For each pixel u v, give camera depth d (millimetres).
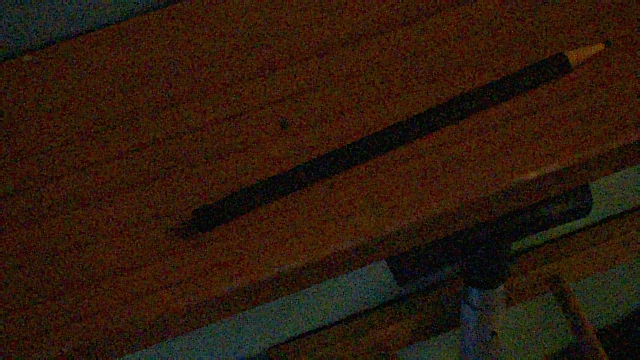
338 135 469
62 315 440
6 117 476
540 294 879
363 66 483
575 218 748
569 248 844
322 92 478
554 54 483
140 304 441
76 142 470
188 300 442
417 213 455
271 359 814
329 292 786
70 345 435
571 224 841
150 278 445
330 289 782
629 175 811
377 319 824
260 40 489
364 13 493
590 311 1003
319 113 474
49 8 477
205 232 453
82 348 437
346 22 492
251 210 456
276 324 795
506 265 759
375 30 490
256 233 452
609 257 870
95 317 439
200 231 450
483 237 728
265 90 479
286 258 447
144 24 493
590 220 848
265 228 453
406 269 727
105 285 444
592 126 469
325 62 484
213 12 495
